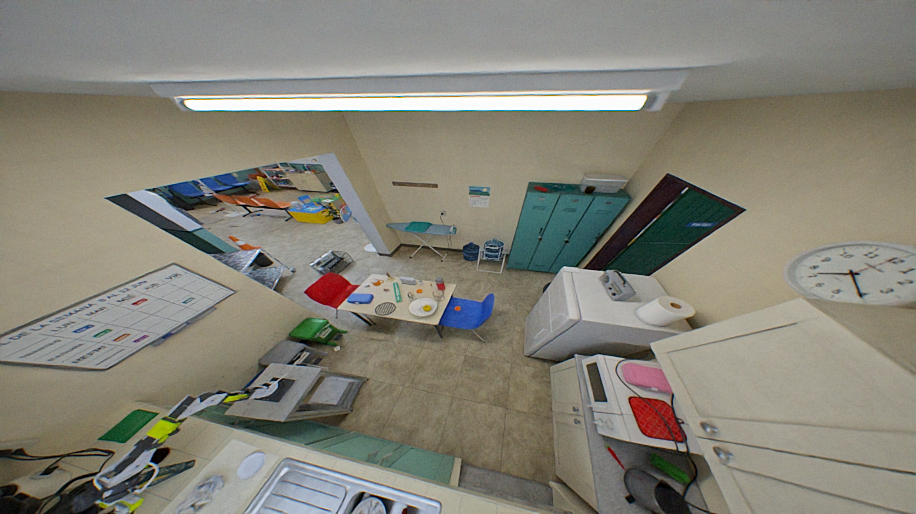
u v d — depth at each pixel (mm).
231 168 1390
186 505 858
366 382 1954
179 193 5307
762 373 594
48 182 860
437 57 288
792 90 728
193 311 1360
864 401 431
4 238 807
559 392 1633
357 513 928
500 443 1595
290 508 877
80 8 152
